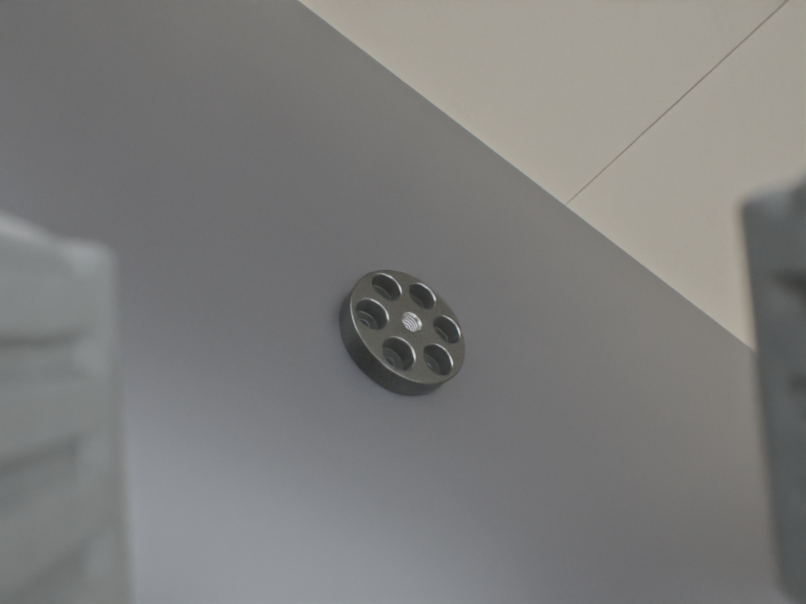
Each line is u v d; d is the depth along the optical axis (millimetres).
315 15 494
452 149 473
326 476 167
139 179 206
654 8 523
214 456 150
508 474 221
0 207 162
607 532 236
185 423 151
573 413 288
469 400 239
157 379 155
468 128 674
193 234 204
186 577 126
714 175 640
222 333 181
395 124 426
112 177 198
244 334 186
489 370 266
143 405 147
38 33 229
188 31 316
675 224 706
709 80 561
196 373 164
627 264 574
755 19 509
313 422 179
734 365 562
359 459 180
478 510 197
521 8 553
